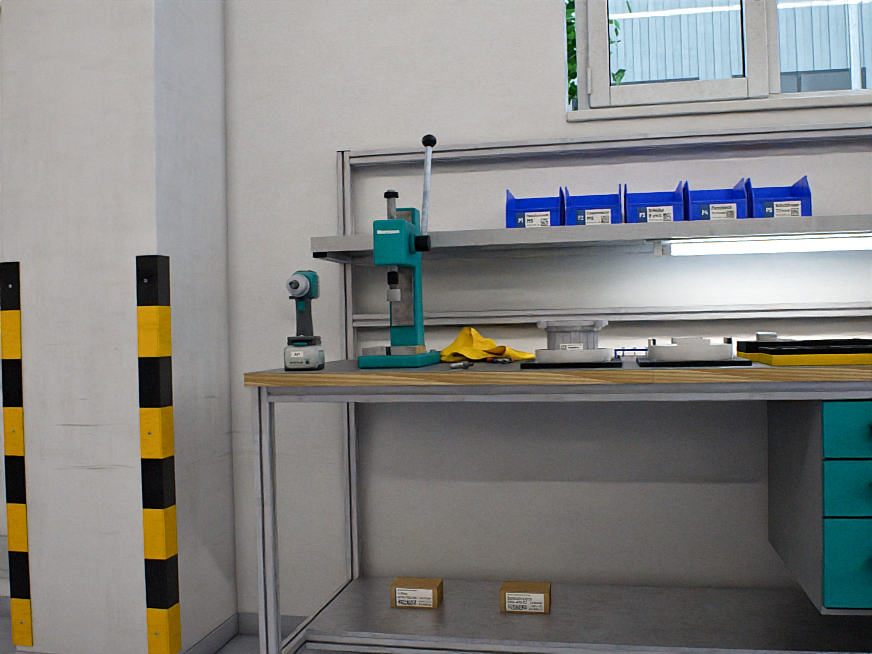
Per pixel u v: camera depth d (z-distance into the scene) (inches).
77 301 93.04
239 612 108.58
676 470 97.43
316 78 105.74
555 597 92.58
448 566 102.96
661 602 89.78
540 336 100.44
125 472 92.06
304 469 106.56
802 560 74.61
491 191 101.44
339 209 102.50
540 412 100.53
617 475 98.79
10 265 94.55
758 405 95.52
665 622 83.66
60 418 93.64
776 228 82.93
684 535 97.31
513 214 88.71
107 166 92.14
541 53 100.06
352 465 102.49
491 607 89.81
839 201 93.52
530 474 100.84
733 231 83.76
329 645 83.86
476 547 102.24
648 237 85.44
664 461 97.69
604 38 102.60
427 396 73.53
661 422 97.72
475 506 102.22
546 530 100.52
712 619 84.01
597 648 78.55
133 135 91.46
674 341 77.16
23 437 94.52
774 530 87.78
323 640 83.99
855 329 93.32
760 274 95.34
